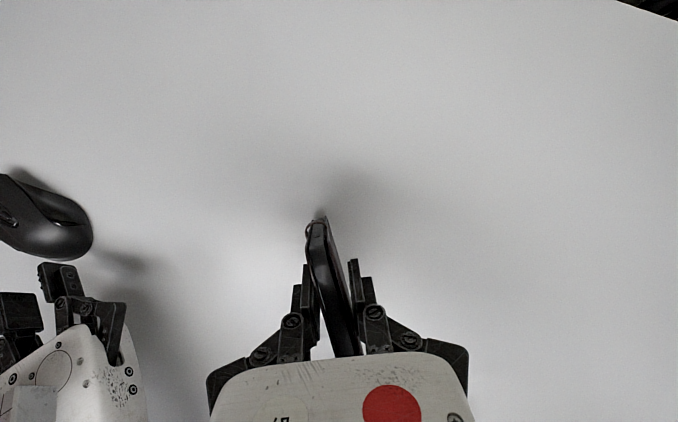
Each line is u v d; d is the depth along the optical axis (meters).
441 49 0.334
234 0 0.319
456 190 0.352
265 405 0.119
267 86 0.330
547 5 0.334
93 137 0.327
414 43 0.332
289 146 0.338
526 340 0.376
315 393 0.121
